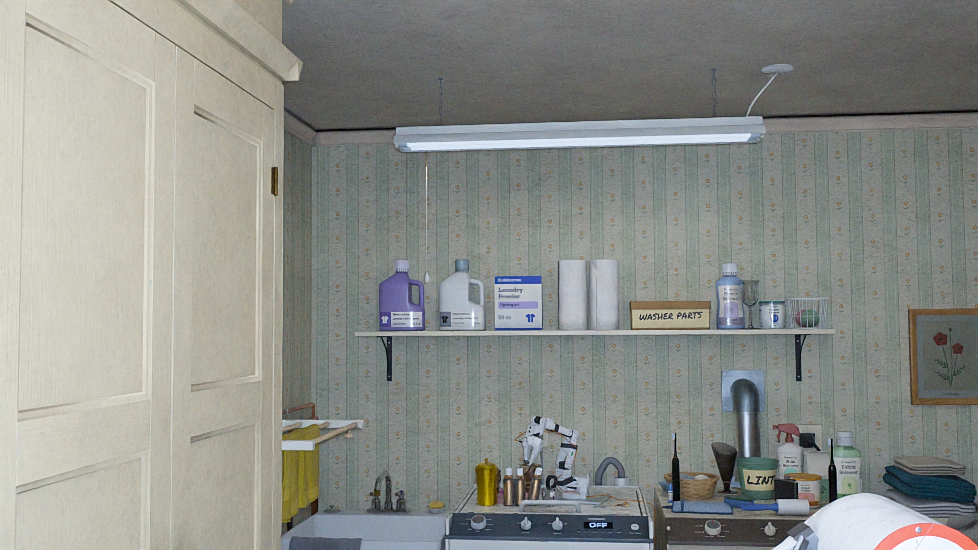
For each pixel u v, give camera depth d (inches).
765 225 153.06
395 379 158.55
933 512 134.01
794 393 151.20
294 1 97.85
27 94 47.99
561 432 136.62
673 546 122.42
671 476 143.29
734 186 153.94
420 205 159.61
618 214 155.81
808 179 152.68
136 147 59.37
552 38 111.07
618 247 155.53
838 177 152.17
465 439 156.71
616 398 154.30
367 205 160.64
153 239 60.74
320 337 160.36
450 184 159.22
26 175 47.82
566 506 132.41
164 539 61.77
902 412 149.20
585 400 154.84
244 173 77.68
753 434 146.80
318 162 161.99
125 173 57.93
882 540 33.69
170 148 63.34
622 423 153.98
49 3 49.43
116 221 56.77
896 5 100.22
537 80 130.19
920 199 150.57
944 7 100.95
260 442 79.72
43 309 49.15
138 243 59.48
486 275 157.73
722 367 152.66
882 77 129.71
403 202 159.96
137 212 59.40
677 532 122.09
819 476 132.15
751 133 122.20
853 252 151.30
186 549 65.05
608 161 156.44
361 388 159.12
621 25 106.39
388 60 119.90
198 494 67.97
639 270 154.95
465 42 112.44
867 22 105.85
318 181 161.82
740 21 105.23
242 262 77.00
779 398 151.42
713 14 102.78
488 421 156.44
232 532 74.21
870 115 151.07
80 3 52.42
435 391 157.69
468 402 156.97
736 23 105.92
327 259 160.93
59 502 50.40
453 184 159.16
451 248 158.63
